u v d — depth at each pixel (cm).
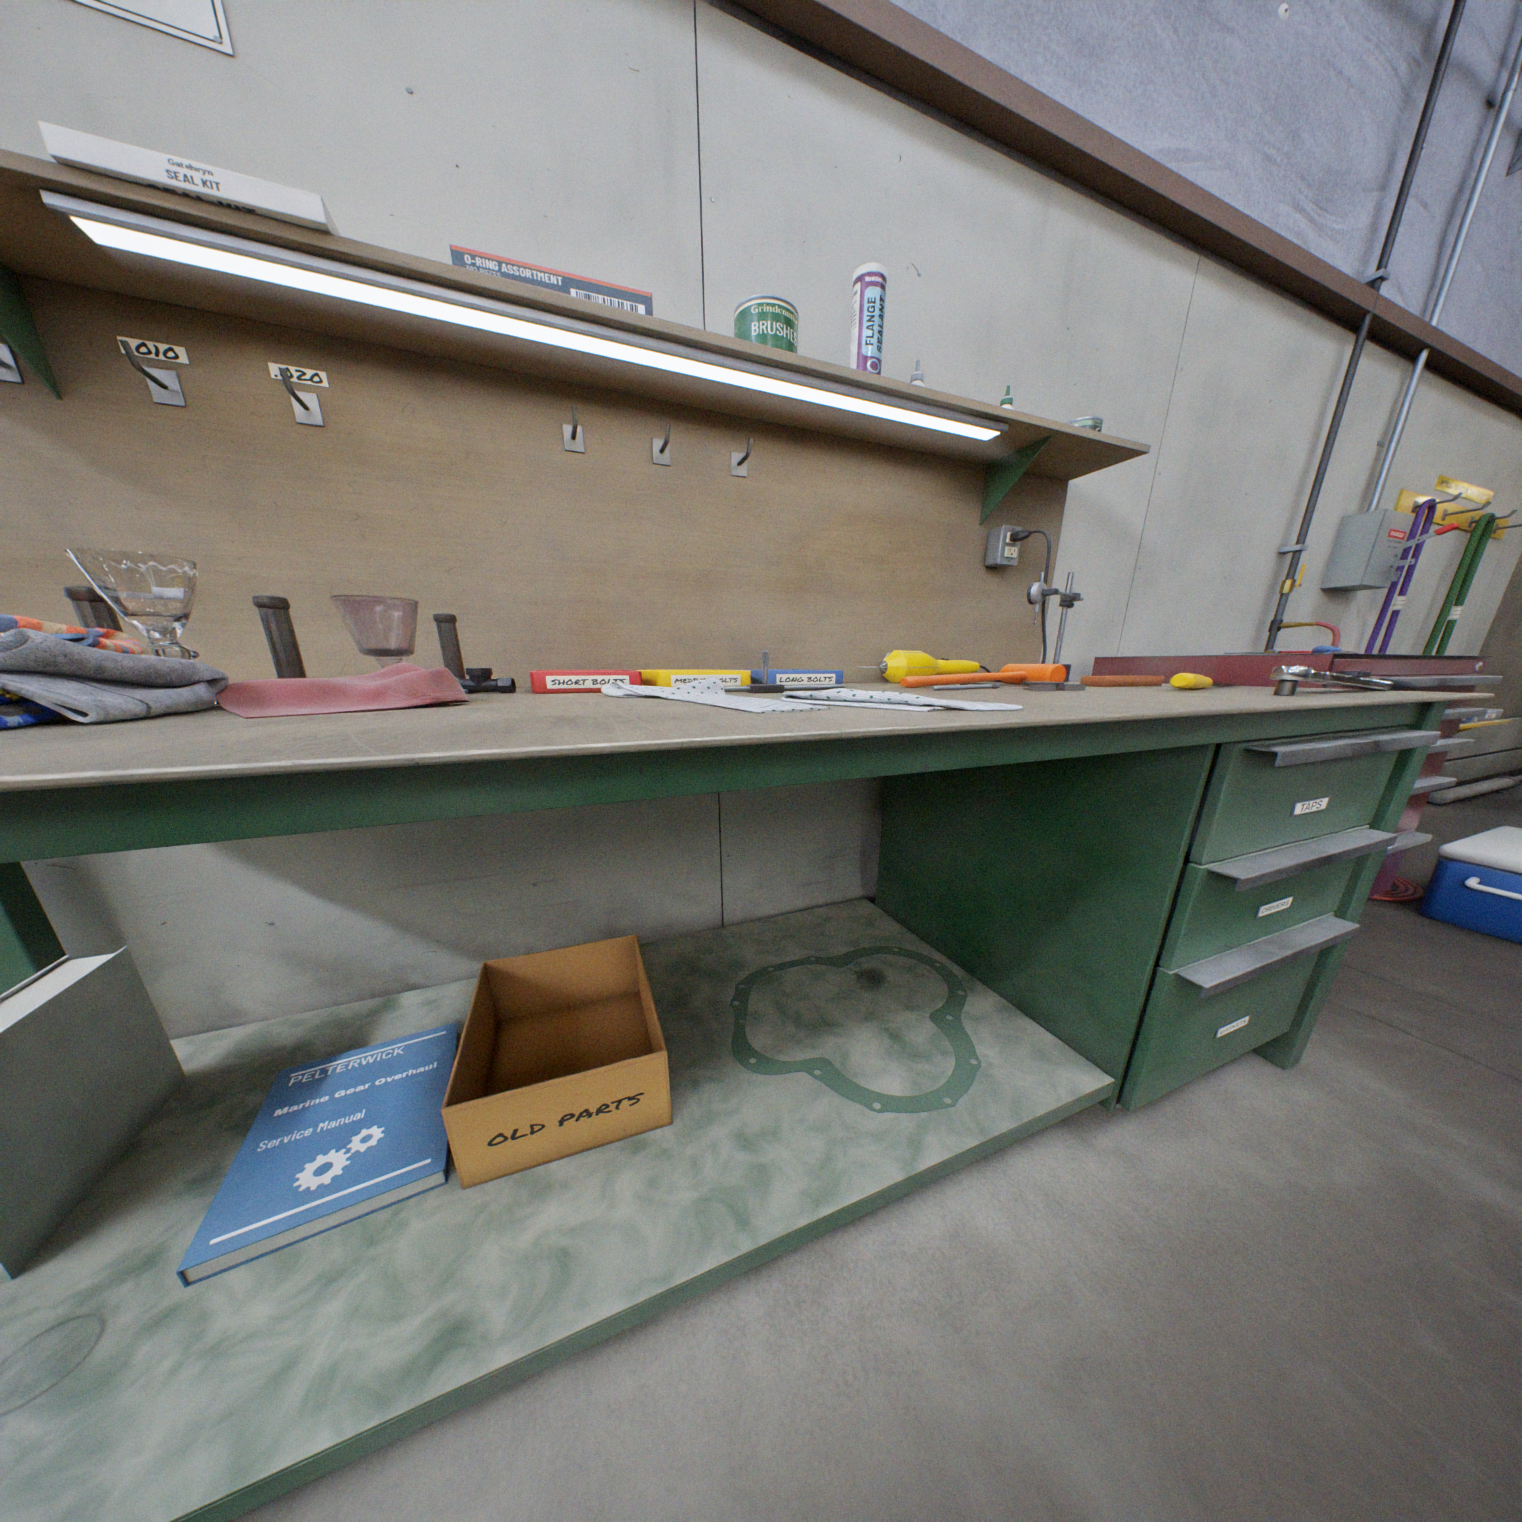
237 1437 39.4
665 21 73.4
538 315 63.0
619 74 73.1
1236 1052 83.3
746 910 123.4
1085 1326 56.8
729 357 72.3
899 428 94.8
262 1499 38.0
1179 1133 80.2
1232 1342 55.5
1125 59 100.7
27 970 69.9
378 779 26.1
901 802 112.1
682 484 89.7
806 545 101.5
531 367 75.4
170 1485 37.1
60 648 33.8
